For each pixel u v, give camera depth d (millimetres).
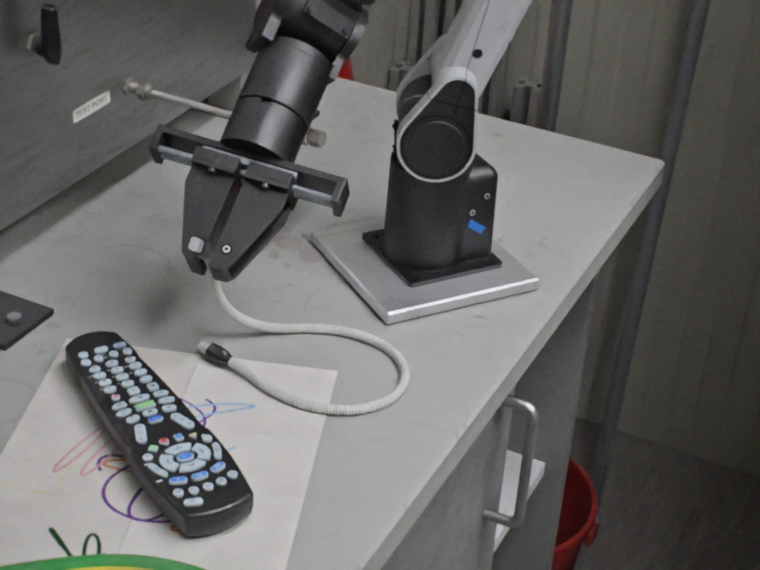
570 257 1243
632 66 2203
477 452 1193
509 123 1471
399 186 1150
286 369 1072
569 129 2301
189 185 1035
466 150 1107
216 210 1026
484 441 1203
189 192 1033
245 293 1162
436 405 1046
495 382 1076
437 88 1081
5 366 1056
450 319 1147
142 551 895
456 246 1177
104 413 977
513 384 1117
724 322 2335
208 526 898
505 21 1072
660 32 2158
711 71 2150
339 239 1221
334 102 1490
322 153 1387
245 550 901
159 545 901
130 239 1225
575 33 2221
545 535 1689
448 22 2240
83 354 1028
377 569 929
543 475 1649
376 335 1121
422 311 1142
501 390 1088
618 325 2429
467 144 1105
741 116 2161
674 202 2277
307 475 968
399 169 1143
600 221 1302
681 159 2237
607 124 2267
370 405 1030
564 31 1608
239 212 1024
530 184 1357
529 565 1722
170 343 1095
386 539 928
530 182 1361
